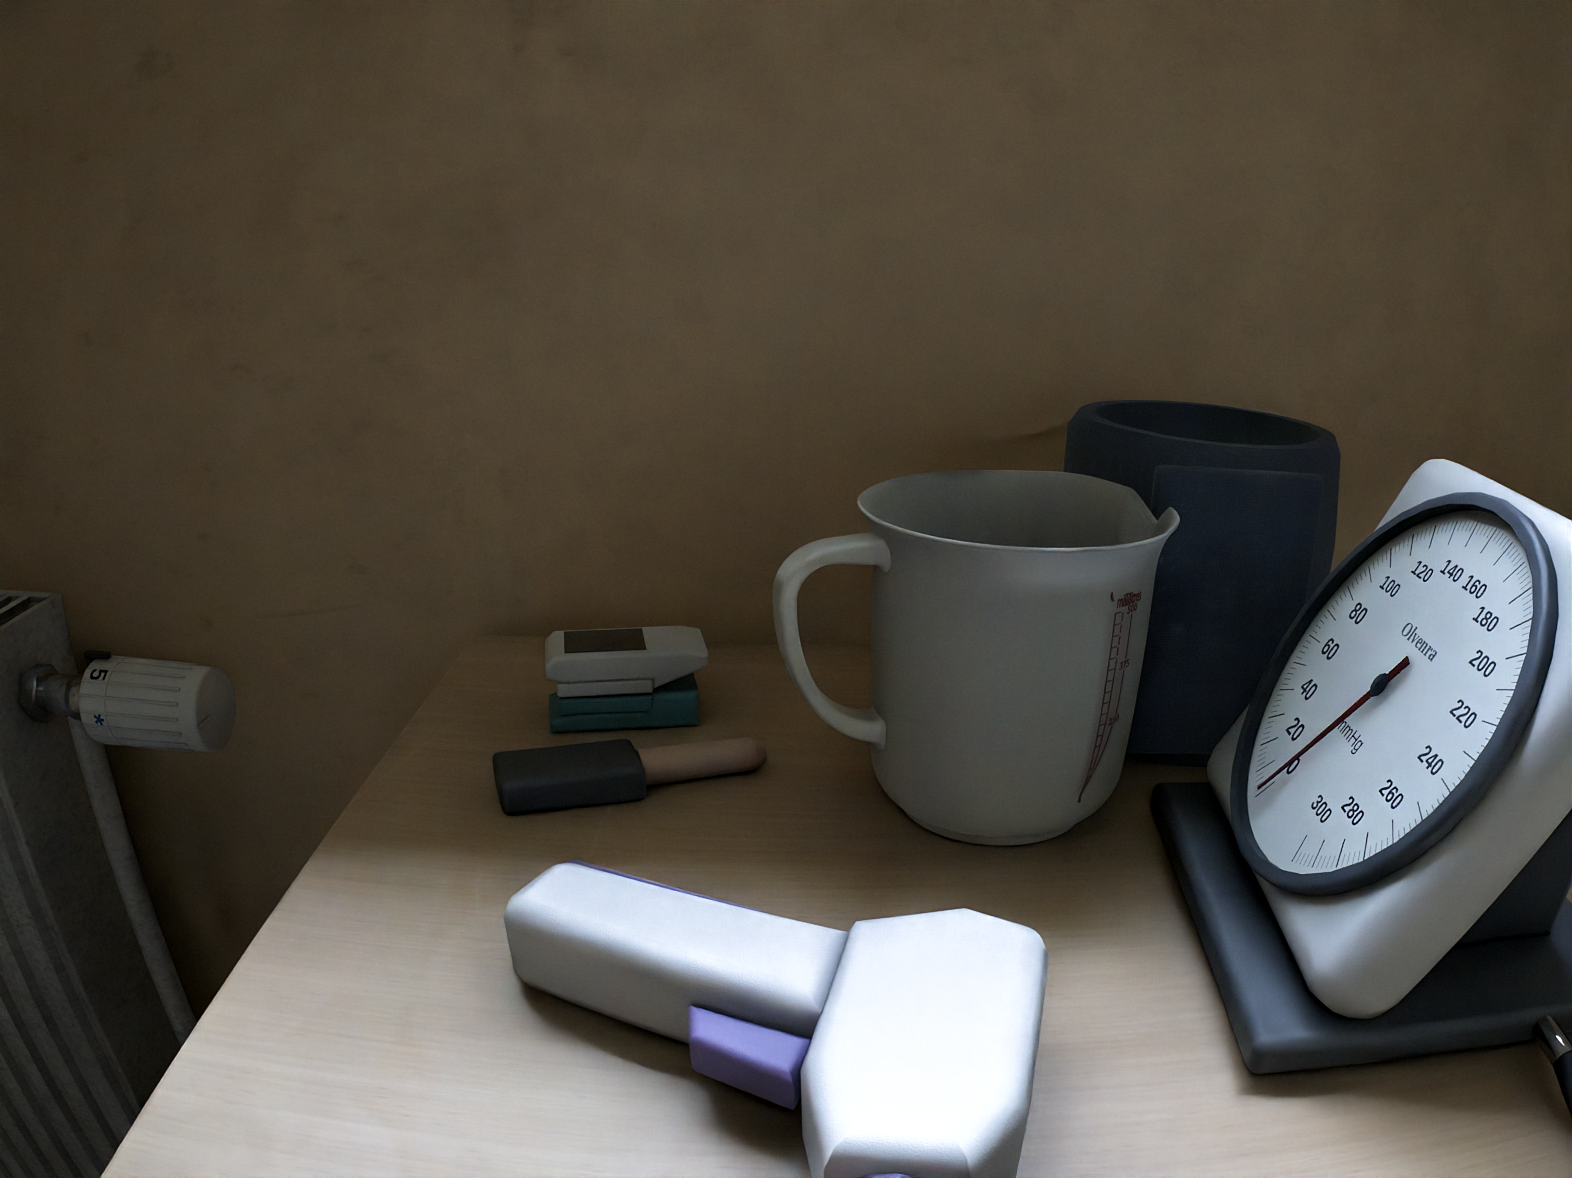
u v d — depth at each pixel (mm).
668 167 493
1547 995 240
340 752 589
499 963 294
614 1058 259
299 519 546
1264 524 383
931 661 343
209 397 524
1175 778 413
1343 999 239
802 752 434
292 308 511
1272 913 296
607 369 523
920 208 500
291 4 460
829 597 560
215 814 605
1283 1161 216
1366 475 540
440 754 419
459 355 520
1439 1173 201
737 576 556
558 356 521
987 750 343
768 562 554
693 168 494
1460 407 528
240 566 554
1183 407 479
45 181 482
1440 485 309
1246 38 470
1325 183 492
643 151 491
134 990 564
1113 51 474
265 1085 231
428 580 557
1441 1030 237
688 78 480
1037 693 335
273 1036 250
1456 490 300
